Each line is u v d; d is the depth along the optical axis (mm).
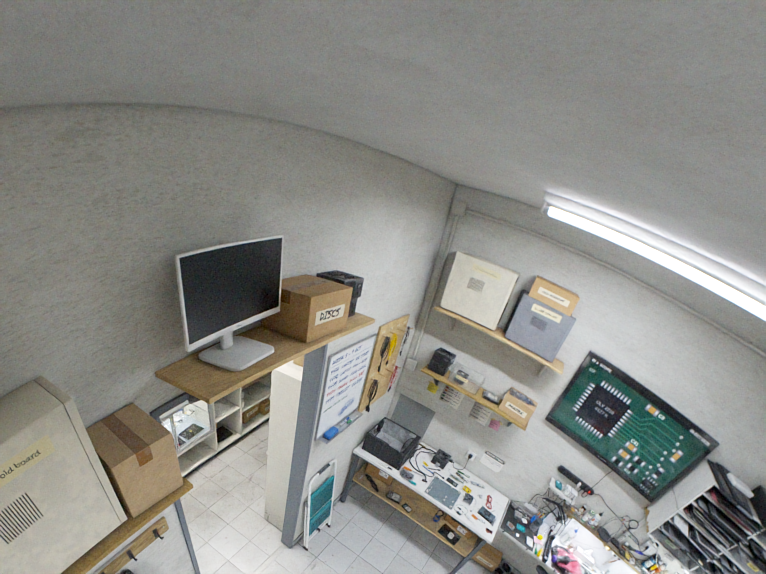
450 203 1411
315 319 987
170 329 872
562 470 2080
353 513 3469
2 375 597
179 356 967
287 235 899
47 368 676
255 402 3785
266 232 838
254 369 932
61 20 116
